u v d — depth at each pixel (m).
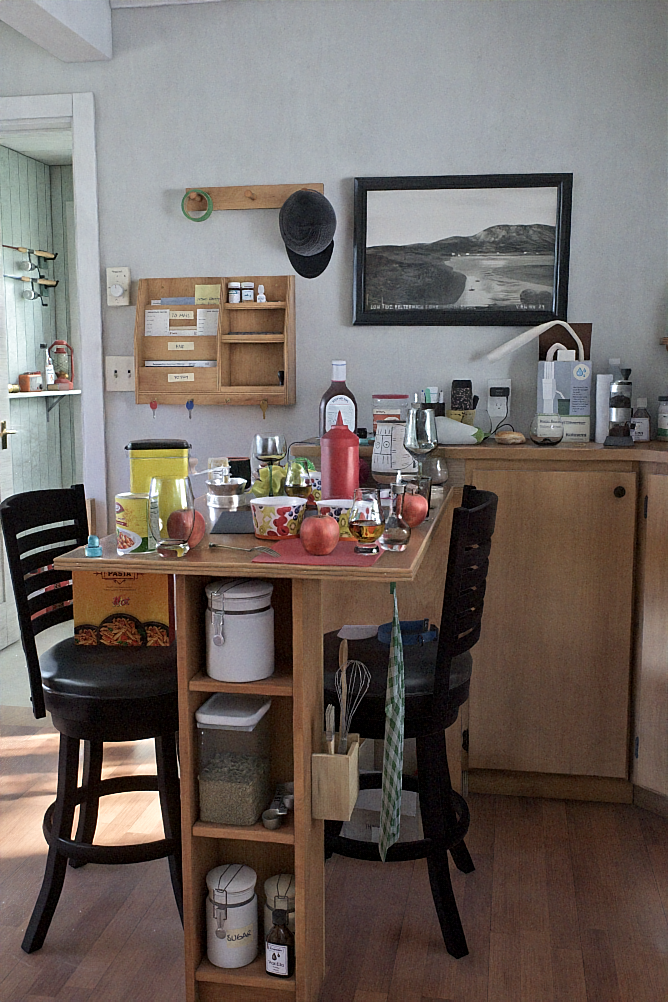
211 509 2.355
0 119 3.235
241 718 1.827
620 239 2.954
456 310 3.019
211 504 2.393
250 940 1.916
